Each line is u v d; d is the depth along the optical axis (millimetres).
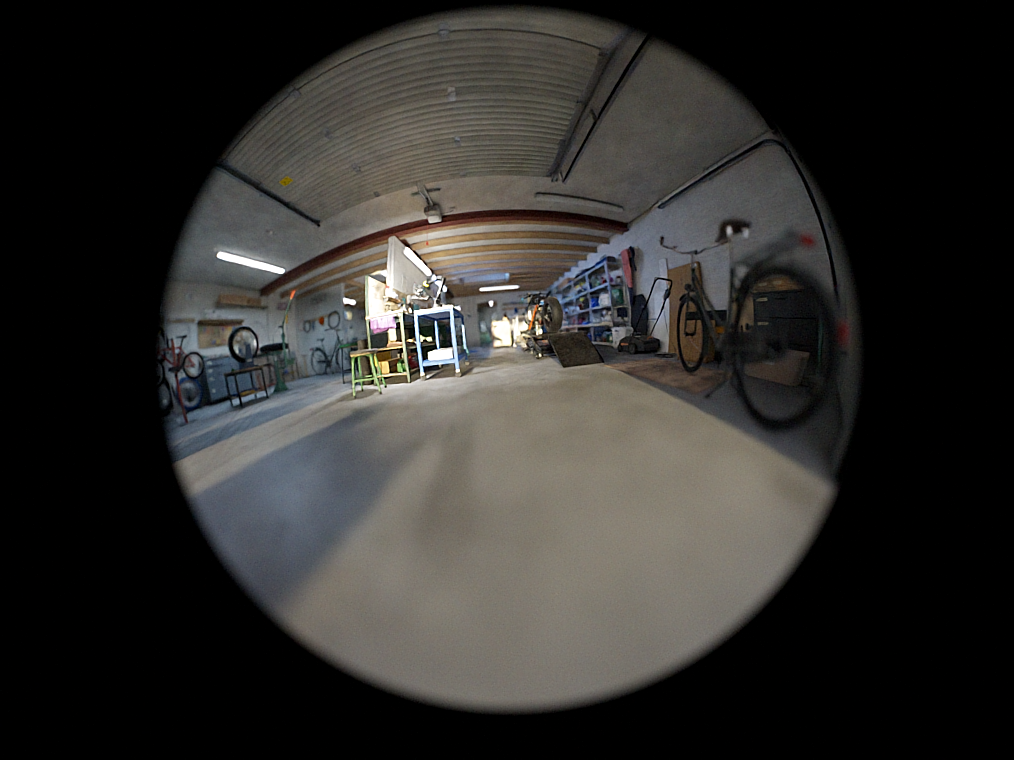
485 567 244
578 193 2146
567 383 1557
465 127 897
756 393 584
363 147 756
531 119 855
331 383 2408
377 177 1207
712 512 209
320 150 530
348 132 527
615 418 839
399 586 169
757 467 226
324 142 481
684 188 1319
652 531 248
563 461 599
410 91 404
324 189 984
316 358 3804
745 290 452
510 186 2021
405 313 2055
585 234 3549
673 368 1502
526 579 213
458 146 1120
